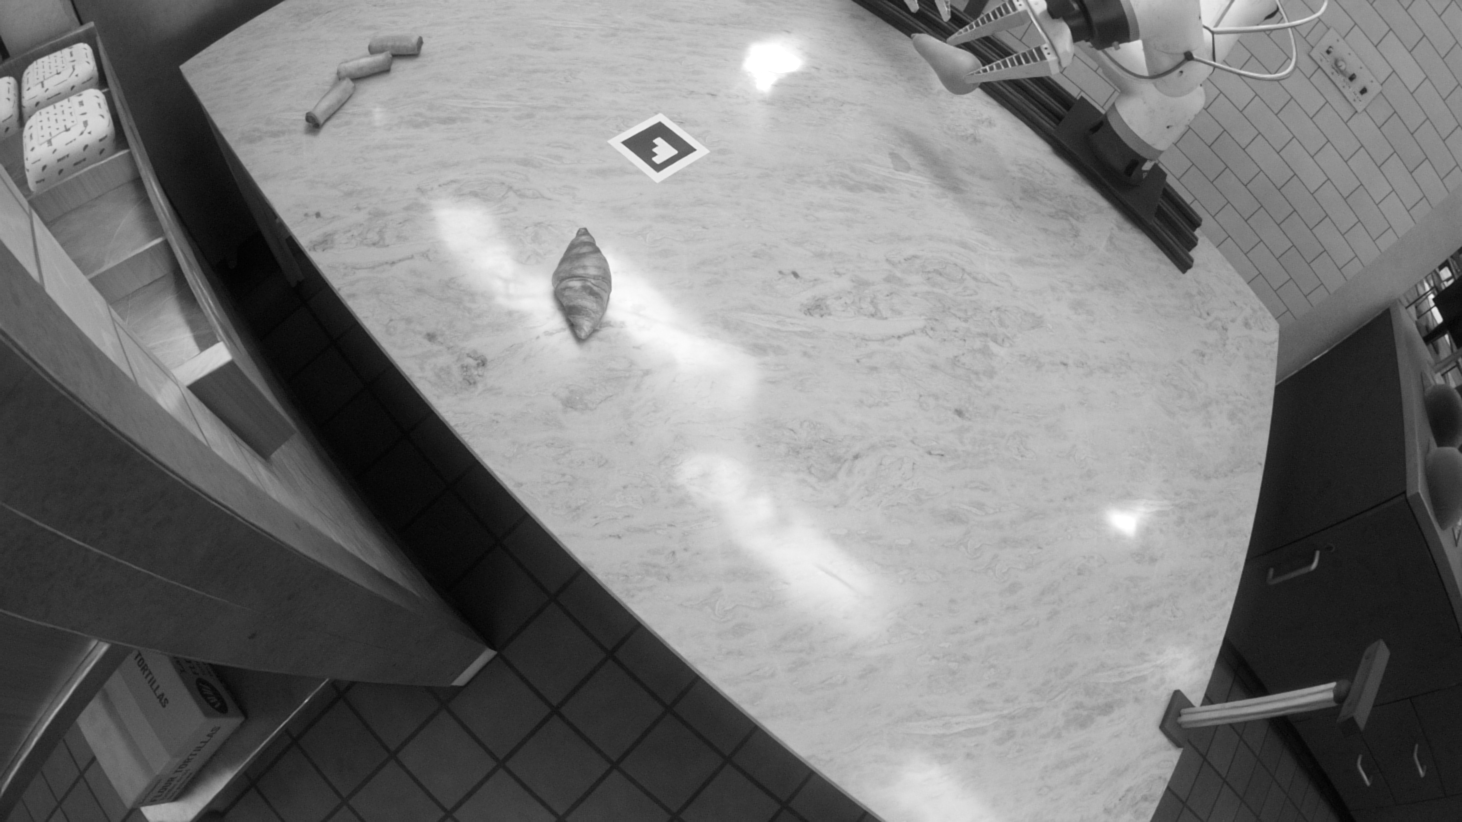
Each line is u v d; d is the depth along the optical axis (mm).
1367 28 733
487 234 717
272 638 344
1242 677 1481
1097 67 1440
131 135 411
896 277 811
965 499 701
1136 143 939
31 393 108
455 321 665
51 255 154
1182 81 685
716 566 617
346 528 599
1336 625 1041
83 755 797
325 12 847
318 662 439
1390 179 906
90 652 323
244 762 791
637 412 665
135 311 378
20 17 324
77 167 379
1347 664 1047
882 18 1094
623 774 1135
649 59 901
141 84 750
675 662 1249
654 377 685
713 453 664
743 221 796
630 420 660
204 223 1125
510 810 1058
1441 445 815
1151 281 955
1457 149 669
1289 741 1414
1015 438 749
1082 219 970
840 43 1024
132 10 623
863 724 579
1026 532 700
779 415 696
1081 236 949
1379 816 1067
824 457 687
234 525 244
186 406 274
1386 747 985
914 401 739
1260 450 866
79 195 384
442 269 687
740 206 806
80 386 132
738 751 1196
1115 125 957
